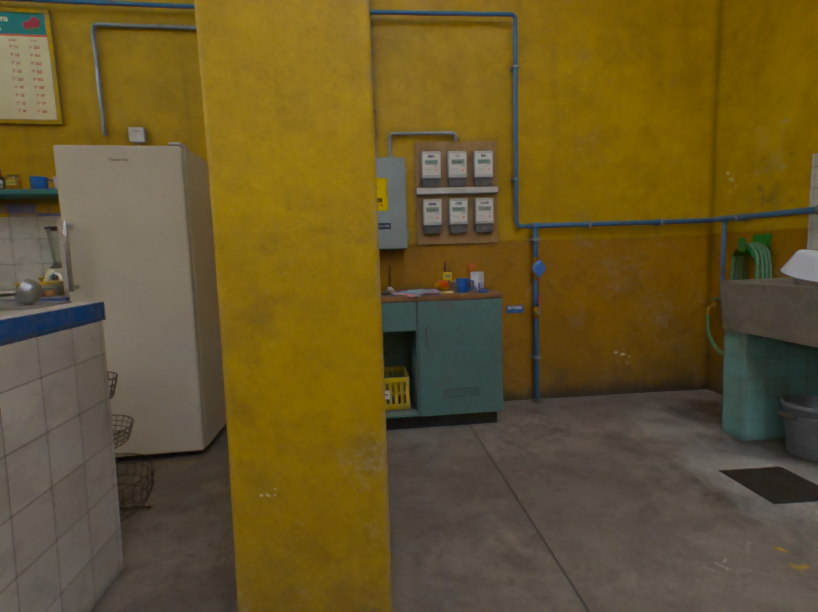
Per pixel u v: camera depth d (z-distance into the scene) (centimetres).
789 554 167.4
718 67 333.5
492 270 330.5
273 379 122.6
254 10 114.2
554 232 332.7
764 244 300.6
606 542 175.3
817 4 264.4
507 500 205.6
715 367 346.4
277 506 125.7
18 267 297.8
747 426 260.6
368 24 117.5
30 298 151.7
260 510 125.4
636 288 342.8
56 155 239.4
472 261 328.5
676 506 198.1
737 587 152.0
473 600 148.4
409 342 325.5
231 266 119.0
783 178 286.6
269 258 119.7
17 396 122.1
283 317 121.4
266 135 117.0
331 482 126.7
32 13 285.9
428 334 277.2
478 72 317.3
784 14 283.7
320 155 118.8
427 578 158.7
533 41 319.3
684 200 340.5
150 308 250.6
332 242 121.0
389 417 285.1
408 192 319.6
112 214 244.5
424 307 279.4
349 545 128.8
